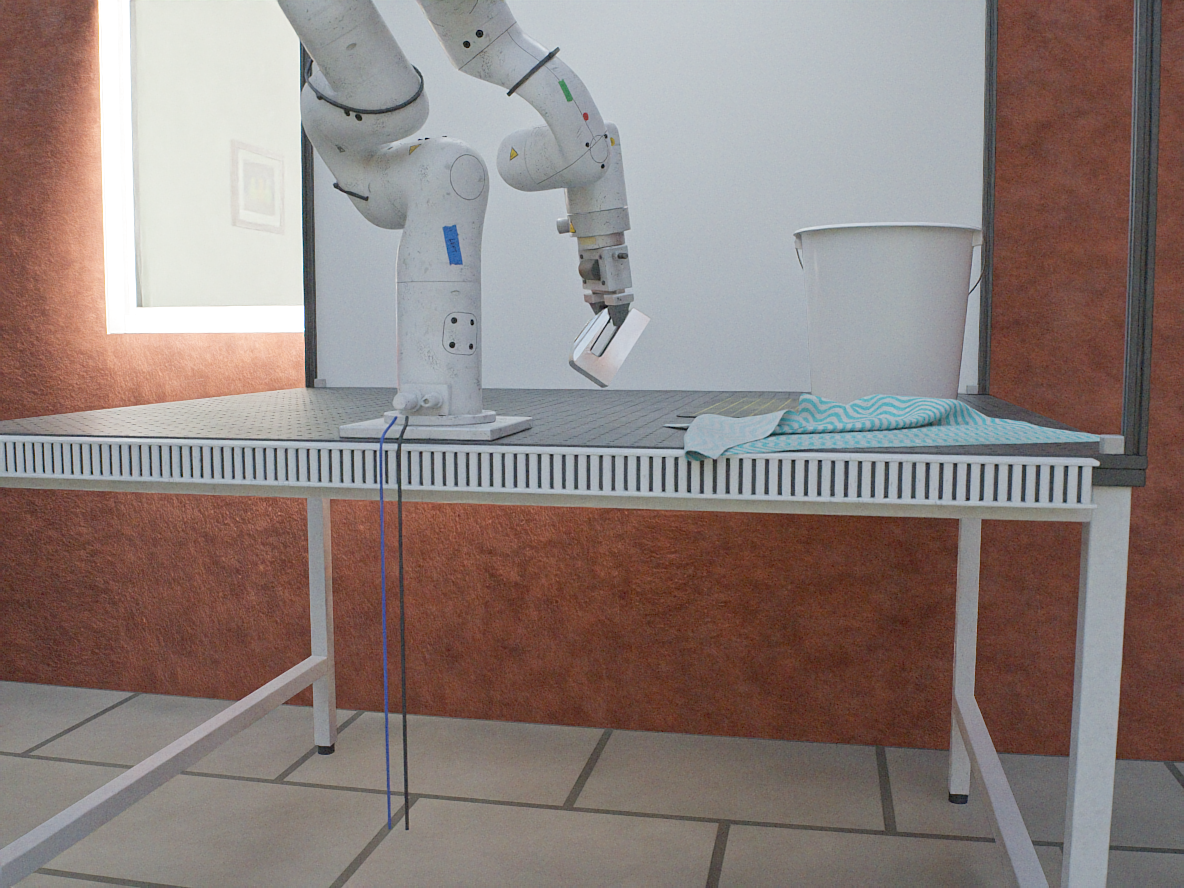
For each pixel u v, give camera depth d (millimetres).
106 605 2800
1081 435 1239
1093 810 1092
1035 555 2350
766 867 1889
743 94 2134
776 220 2145
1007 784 1687
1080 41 2233
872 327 1598
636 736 2518
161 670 2787
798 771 2311
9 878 1423
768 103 2126
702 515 2481
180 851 1935
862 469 1067
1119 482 1049
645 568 2518
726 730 2518
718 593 2491
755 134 2137
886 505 1104
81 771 2286
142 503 2751
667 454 1102
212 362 2676
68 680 2845
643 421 1447
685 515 2488
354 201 1287
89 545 2793
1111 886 1800
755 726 2504
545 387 2268
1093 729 1085
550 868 1888
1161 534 2296
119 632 2800
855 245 1590
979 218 2070
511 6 2206
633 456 1110
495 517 2575
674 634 2520
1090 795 1091
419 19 2246
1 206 2750
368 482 1168
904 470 1059
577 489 1133
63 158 2703
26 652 2862
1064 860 1128
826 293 1638
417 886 1823
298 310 2647
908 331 1590
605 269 1349
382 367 2334
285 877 1847
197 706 2703
